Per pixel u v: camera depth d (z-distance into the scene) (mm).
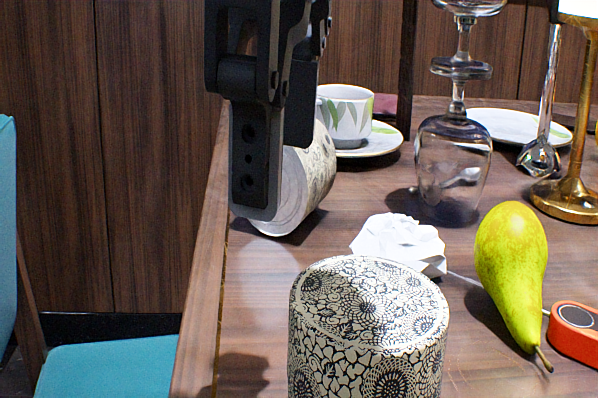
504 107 1008
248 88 183
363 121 694
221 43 185
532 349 353
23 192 1539
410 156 723
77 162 1529
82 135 1509
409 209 570
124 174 1551
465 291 431
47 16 1411
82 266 1617
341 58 1511
